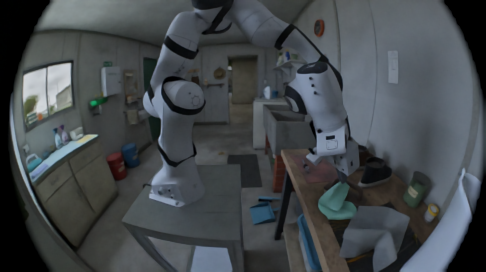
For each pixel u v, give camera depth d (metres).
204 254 0.760
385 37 0.467
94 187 0.999
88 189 0.899
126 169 2.040
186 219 0.391
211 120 4.469
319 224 0.368
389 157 0.586
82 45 0.855
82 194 0.802
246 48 3.721
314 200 0.470
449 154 0.168
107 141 1.734
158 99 0.334
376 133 0.708
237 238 0.340
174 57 0.337
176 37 0.325
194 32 0.351
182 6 1.364
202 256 0.743
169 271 0.484
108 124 1.753
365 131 0.820
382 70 0.582
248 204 1.549
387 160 0.601
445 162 0.189
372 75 0.684
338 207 0.393
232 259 0.384
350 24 0.750
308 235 0.730
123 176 1.782
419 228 0.189
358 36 0.712
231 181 0.585
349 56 0.889
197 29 0.357
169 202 0.440
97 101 1.249
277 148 1.502
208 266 0.676
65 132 0.833
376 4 0.402
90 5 0.424
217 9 0.313
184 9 1.463
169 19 1.667
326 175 0.603
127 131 2.264
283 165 1.582
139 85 2.525
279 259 0.913
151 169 2.124
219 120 4.468
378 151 0.686
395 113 0.534
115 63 1.700
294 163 0.718
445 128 0.197
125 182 1.716
